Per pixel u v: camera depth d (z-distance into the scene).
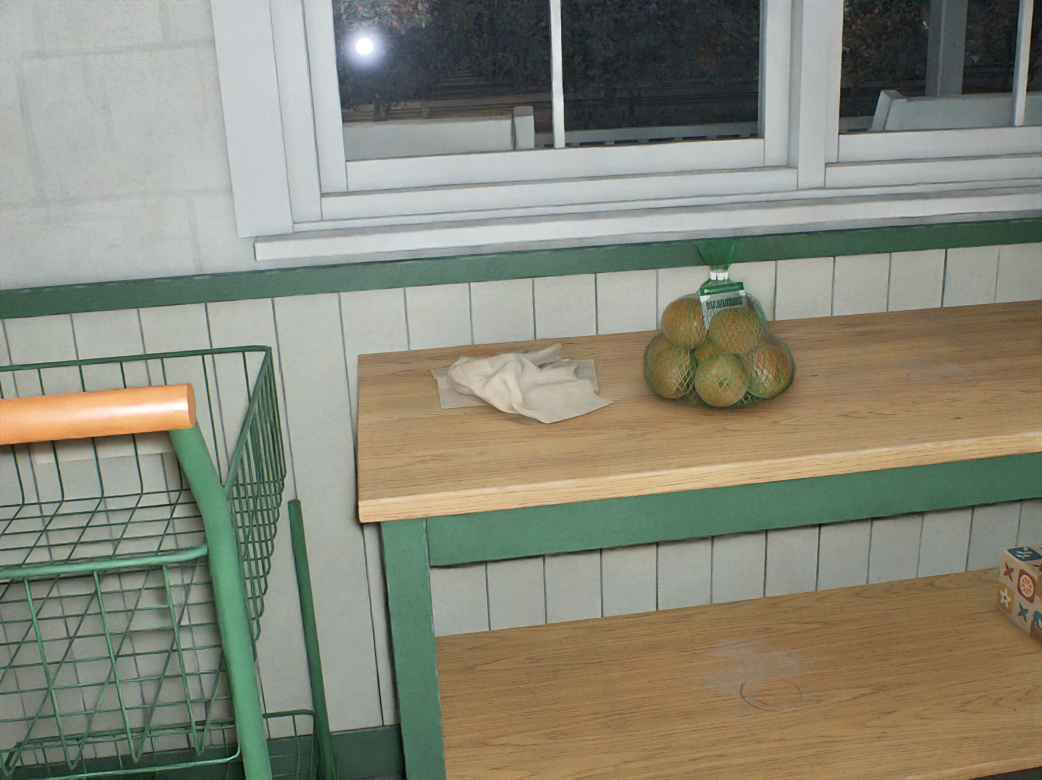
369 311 1.533
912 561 1.816
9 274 1.449
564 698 1.446
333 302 1.521
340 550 1.644
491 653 1.563
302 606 1.437
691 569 1.751
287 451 1.580
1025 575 1.531
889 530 1.788
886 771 1.267
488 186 1.535
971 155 1.677
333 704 1.728
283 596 1.654
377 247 1.457
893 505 1.129
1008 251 1.659
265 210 1.464
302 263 1.507
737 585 1.775
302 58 1.439
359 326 1.538
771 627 1.596
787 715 1.385
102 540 1.294
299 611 1.666
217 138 1.436
